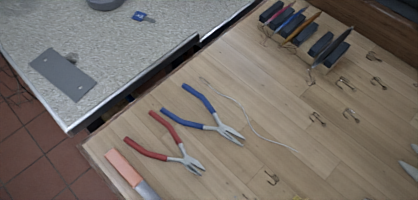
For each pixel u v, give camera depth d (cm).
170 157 44.7
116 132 47.5
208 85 51.8
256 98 50.4
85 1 62.5
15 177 124.1
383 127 47.6
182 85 50.8
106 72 53.3
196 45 73.5
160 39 57.0
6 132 134.3
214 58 54.7
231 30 58.0
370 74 52.7
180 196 42.5
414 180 43.3
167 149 46.0
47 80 52.6
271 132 47.3
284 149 45.9
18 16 60.5
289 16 55.7
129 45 56.4
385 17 51.2
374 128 47.5
